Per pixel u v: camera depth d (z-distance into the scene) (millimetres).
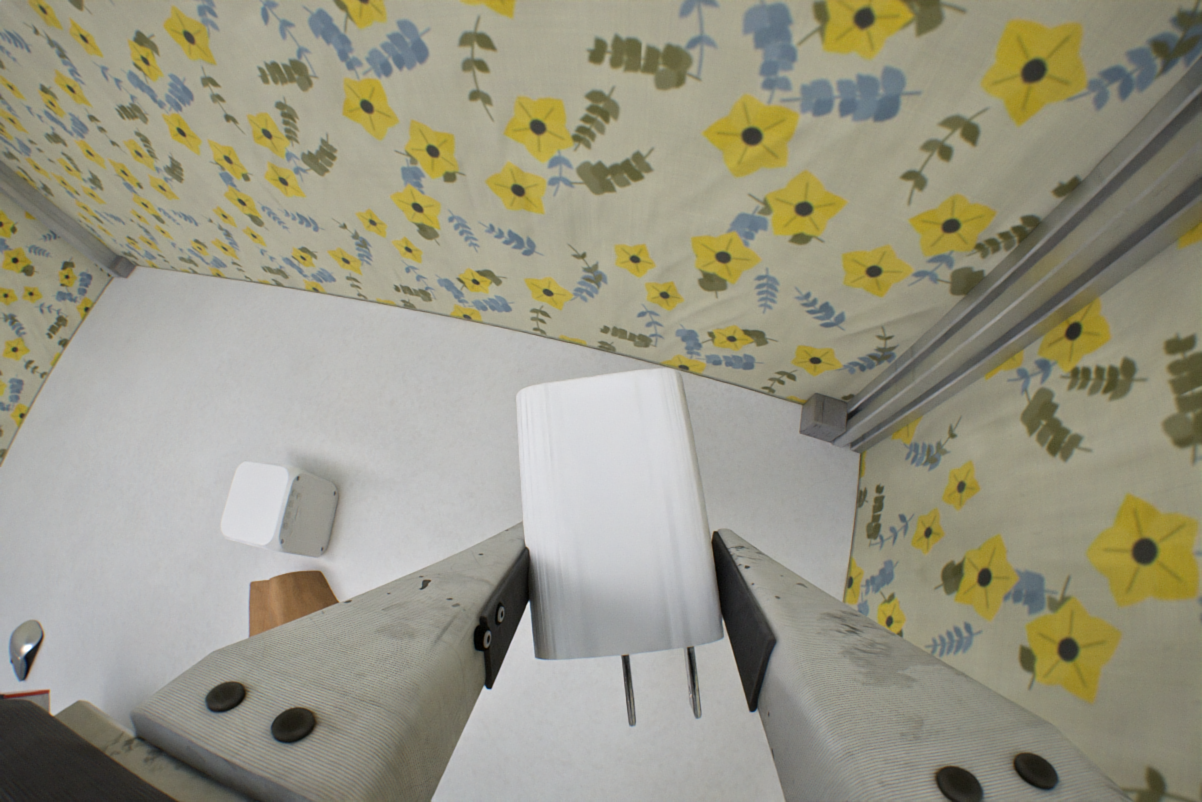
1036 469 178
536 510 85
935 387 281
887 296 261
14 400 483
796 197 221
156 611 376
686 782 312
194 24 173
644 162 235
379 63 201
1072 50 90
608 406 90
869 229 220
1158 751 74
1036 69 104
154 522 419
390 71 206
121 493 436
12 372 470
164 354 523
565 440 89
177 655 358
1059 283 154
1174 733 71
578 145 236
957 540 233
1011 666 157
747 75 165
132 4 154
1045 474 171
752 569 76
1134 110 92
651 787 312
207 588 387
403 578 66
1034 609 155
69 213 471
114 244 554
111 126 269
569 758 325
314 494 378
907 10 111
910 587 268
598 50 175
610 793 311
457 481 424
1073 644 126
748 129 193
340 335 502
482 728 337
